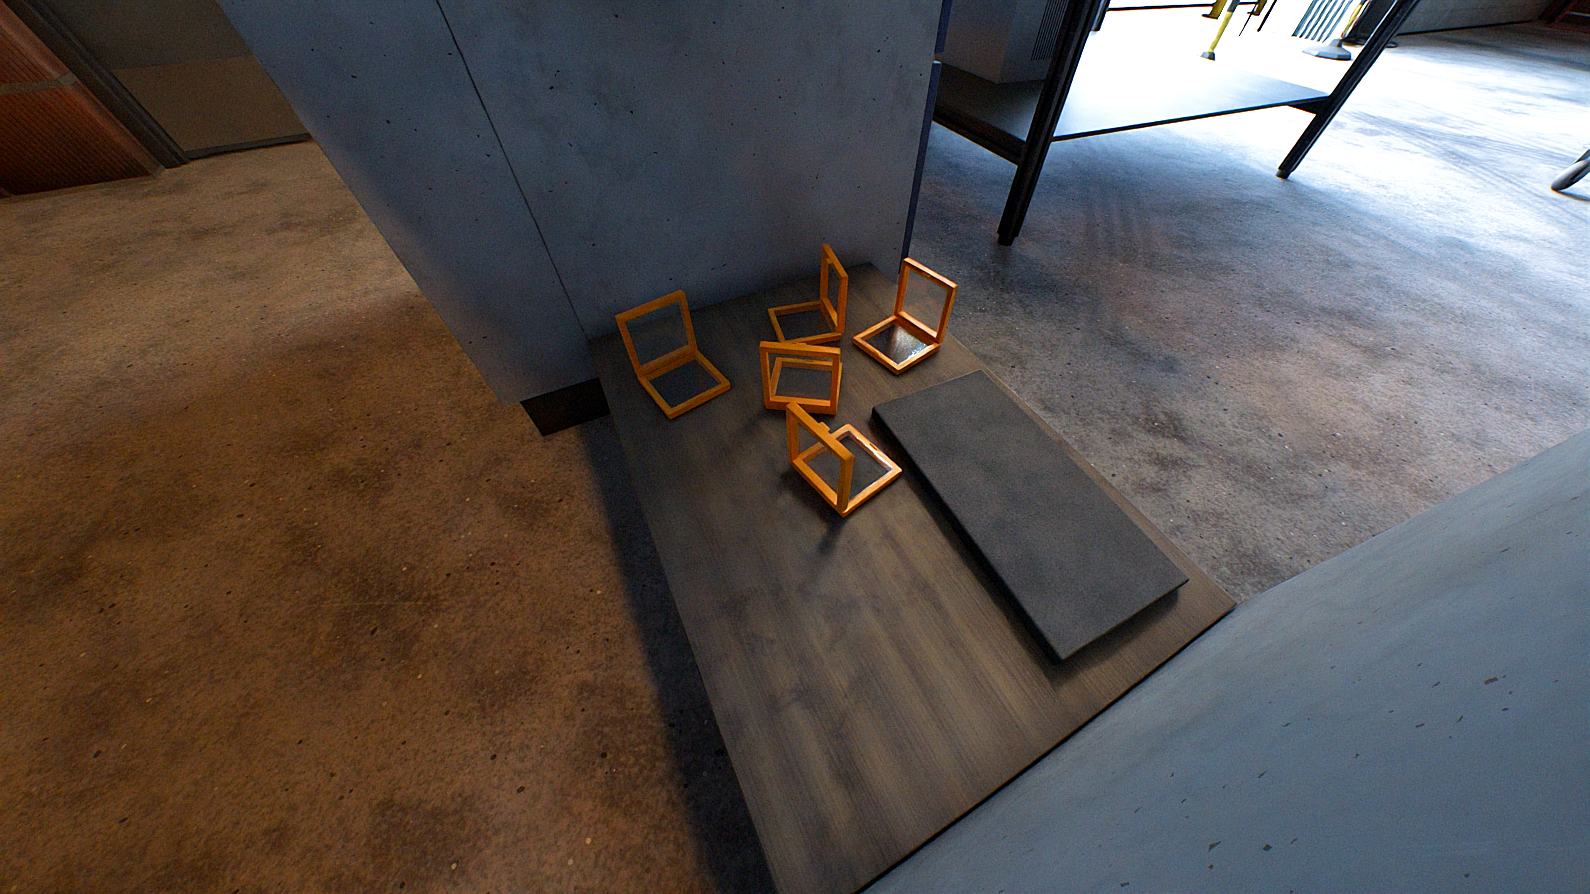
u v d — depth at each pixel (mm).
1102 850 156
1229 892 100
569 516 670
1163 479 728
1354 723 129
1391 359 932
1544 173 1665
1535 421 826
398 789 464
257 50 353
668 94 505
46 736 481
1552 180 1621
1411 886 74
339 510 668
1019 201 1087
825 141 625
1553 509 173
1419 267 1179
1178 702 266
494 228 517
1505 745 88
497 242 528
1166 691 309
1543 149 1848
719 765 486
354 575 606
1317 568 360
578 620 578
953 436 535
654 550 640
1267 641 264
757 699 381
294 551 626
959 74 1372
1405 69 2747
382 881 419
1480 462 761
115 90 1320
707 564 455
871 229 765
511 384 660
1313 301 1061
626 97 490
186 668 529
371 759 479
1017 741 364
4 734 481
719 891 423
